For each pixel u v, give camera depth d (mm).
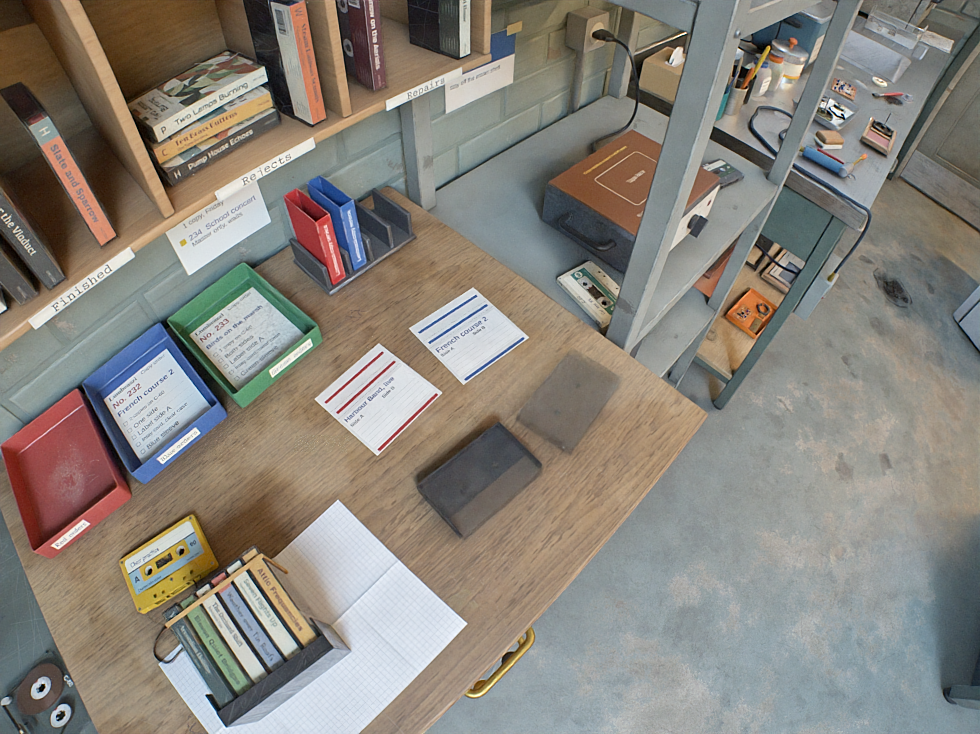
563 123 1031
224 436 566
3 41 338
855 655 1210
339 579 486
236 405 588
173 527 494
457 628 466
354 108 426
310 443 567
